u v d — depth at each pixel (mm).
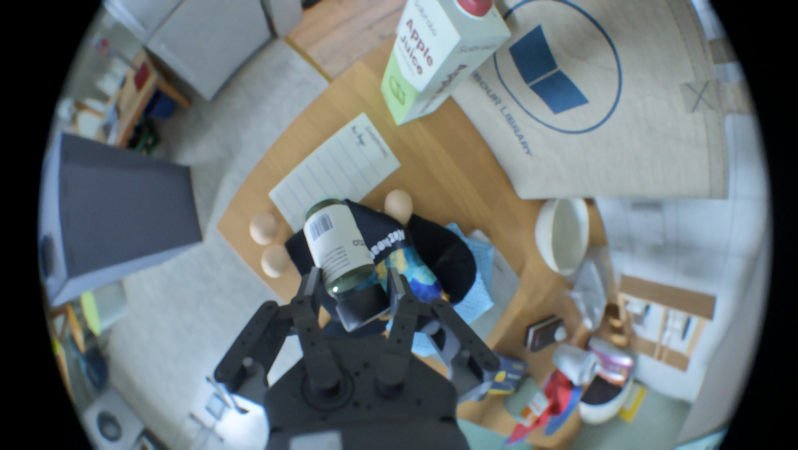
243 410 64
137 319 737
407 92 249
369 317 145
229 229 271
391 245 311
